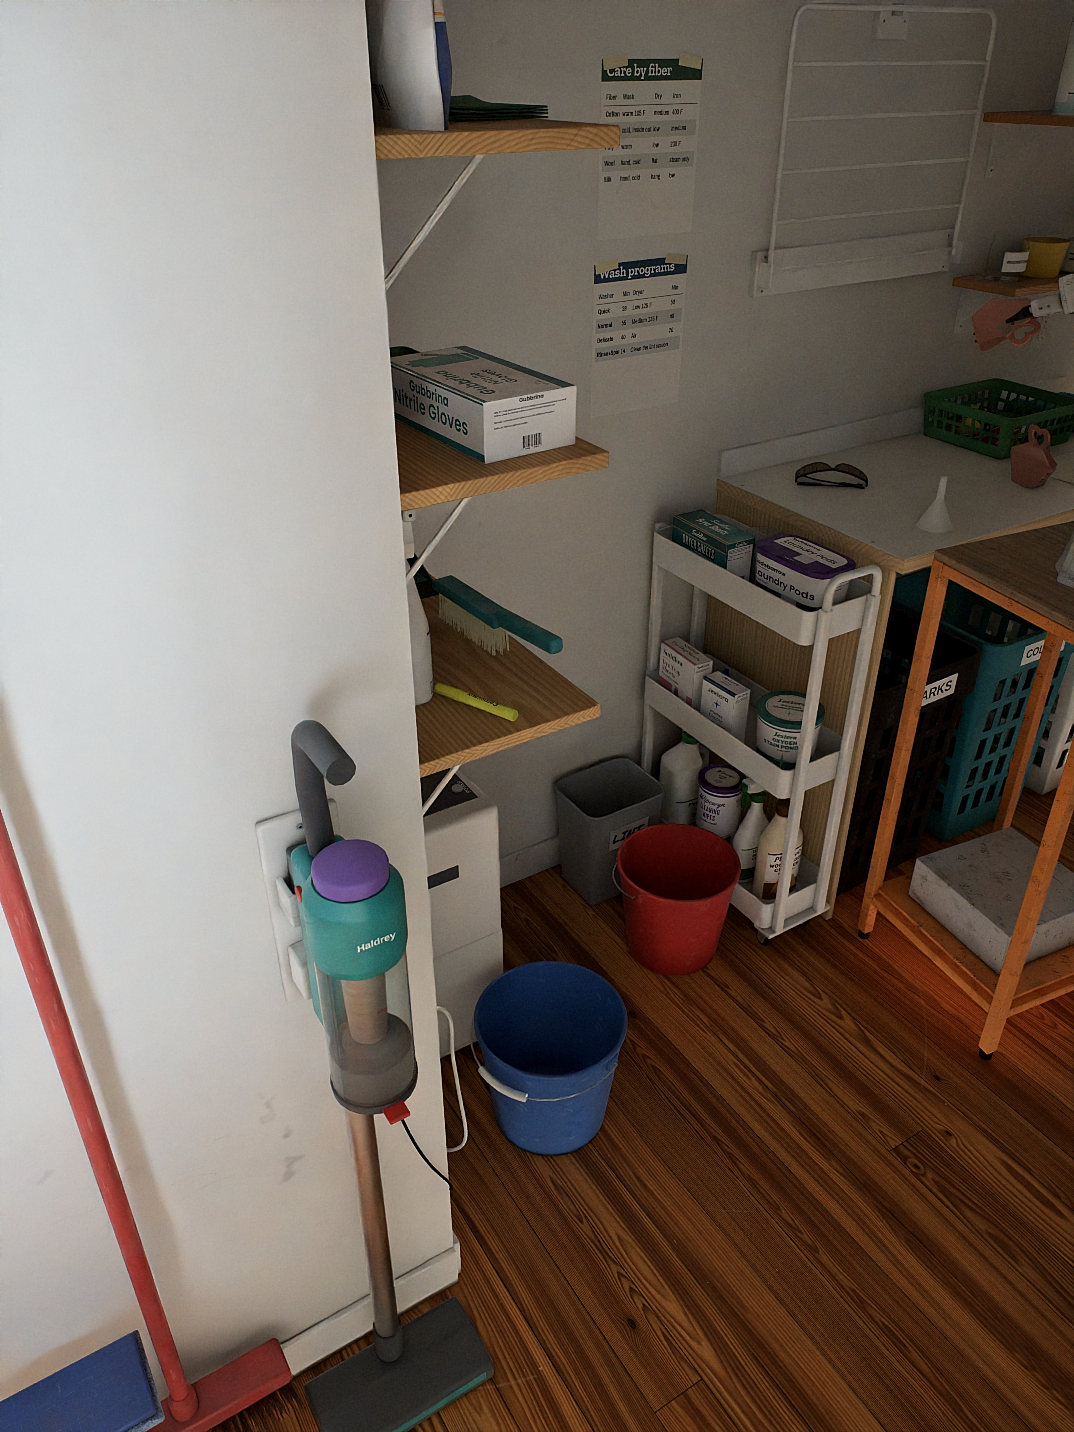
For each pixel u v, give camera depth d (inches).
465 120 43.77
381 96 39.11
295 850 42.98
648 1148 76.37
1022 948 76.73
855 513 84.78
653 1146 76.50
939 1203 72.66
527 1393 62.42
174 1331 56.18
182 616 38.78
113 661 38.15
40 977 39.24
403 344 71.71
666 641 93.77
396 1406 60.06
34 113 29.86
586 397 81.39
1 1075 43.40
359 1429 59.06
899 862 102.55
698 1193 73.34
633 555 91.08
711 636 99.21
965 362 102.71
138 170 31.81
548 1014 80.34
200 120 32.09
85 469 34.76
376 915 39.30
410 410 49.76
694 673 90.52
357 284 36.79
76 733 38.61
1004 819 94.30
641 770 98.11
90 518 35.53
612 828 93.50
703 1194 73.28
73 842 40.48
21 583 35.28
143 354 34.15
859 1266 68.91
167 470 36.17
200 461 36.63
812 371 92.62
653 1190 73.55
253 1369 57.08
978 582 72.84
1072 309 73.17
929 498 87.59
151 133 31.57
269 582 40.01
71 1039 41.32
